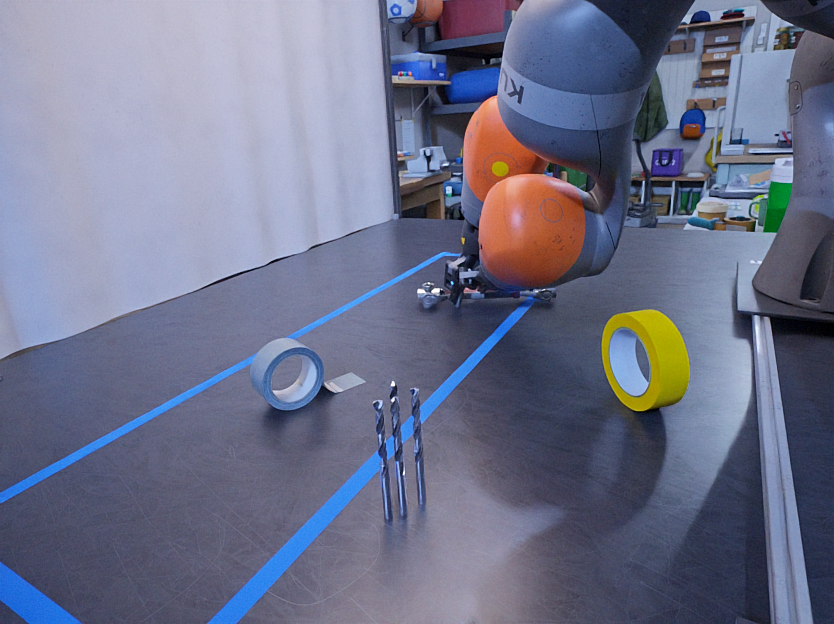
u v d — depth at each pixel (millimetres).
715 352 749
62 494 541
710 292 978
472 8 3307
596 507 477
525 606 386
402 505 477
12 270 895
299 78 1430
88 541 476
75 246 964
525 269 599
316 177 1527
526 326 880
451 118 3943
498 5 3226
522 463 542
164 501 521
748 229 1797
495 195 598
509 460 548
